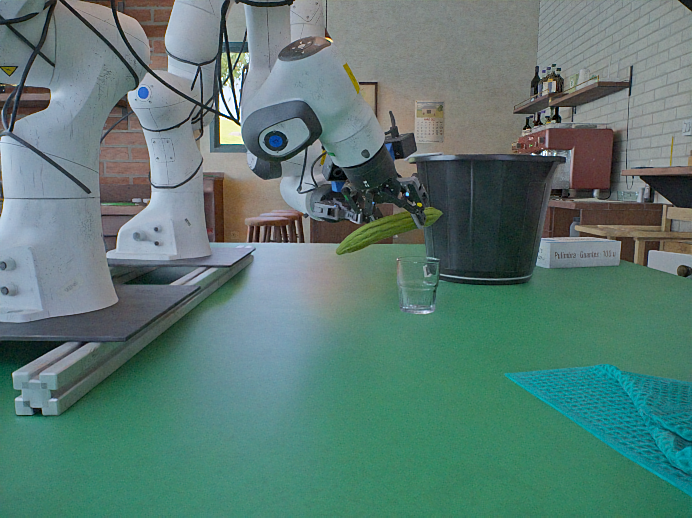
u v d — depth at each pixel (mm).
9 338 570
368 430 461
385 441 442
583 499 360
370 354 669
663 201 3092
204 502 354
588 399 525
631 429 459
